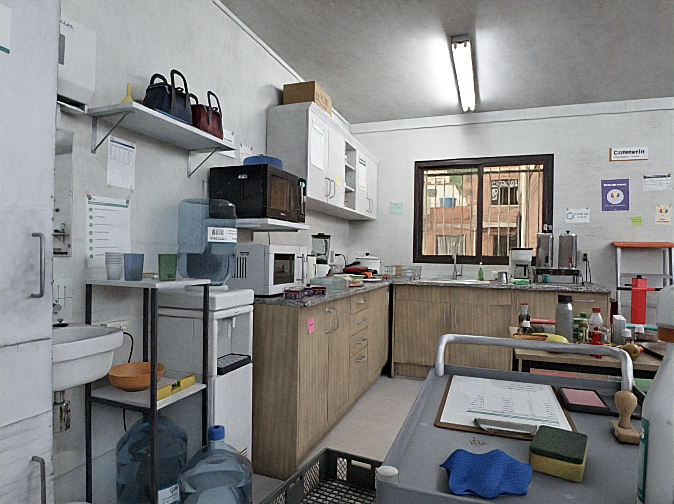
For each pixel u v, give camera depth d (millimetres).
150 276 1686
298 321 1998
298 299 2034
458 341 1040
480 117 3976
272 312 2048
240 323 2010
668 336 443
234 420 1868
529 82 3261
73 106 1426
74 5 1480
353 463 2214
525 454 596
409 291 3728
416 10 2332
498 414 737
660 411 427
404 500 468
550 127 3796
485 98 3626
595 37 2549
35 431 941
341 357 2599
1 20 851
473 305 3535
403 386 3548
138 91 1776
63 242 1465
